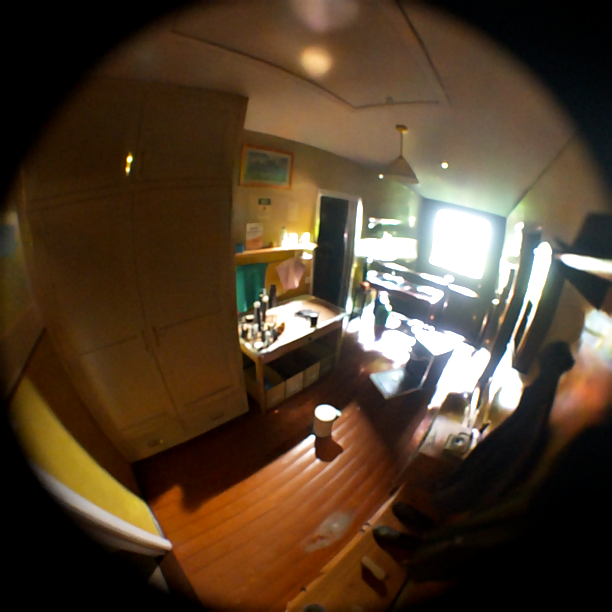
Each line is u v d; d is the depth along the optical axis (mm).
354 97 946
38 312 528
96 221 704
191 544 711
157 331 1147
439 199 4748
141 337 1072
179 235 1097
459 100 646
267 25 360
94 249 741
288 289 2710
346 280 3654
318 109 1189
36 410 330
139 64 400
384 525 701
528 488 189
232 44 443
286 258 2532
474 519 256
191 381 1428
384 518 749
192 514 933
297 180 2253
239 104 976
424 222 5472
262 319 2127
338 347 2655
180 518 869
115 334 943
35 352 438
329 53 535
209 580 520
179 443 1438
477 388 2323
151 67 447
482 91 491
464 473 556
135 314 1015
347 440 1797
